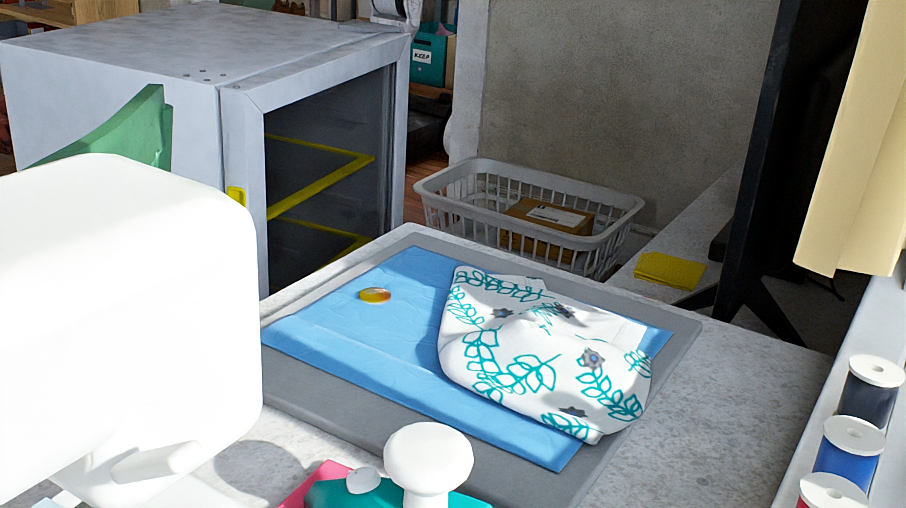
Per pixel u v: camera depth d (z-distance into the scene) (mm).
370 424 663
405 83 1557
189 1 3337
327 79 1312
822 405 573
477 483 610
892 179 607
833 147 605
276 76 1210
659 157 2542
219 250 338
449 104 3447
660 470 655
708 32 2346
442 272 899
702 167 2482
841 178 605
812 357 819
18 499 586
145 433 331
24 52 1272
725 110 2392
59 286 283
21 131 1338
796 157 1228
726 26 2316
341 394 696
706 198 1882
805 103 1199
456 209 2482
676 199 2557
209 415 360
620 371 714
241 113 1146
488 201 2902
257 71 1231
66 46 1288
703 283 1507
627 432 681
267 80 1188
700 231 1714
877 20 566
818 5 1139
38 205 320
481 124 2826
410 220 2919
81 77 1243
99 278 295
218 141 1186
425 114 3450
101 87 1234
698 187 2508
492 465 628
